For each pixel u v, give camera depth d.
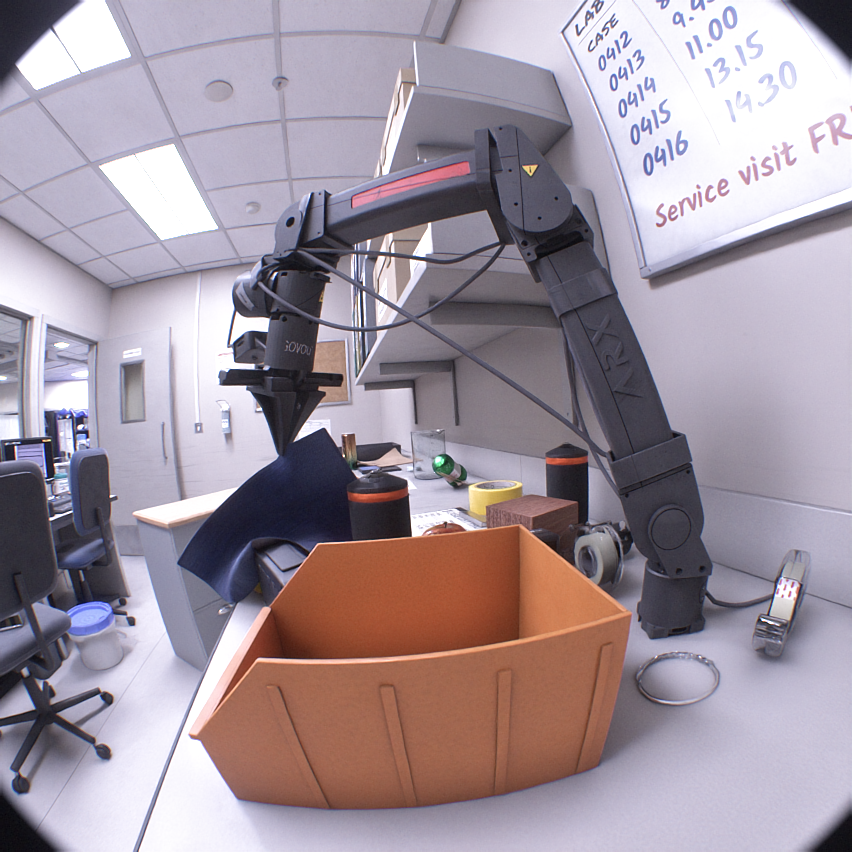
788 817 0.055
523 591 0.270
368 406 3.495
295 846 0.094
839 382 0.203
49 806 0.321
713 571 0.336
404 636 0.272
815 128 0.135
